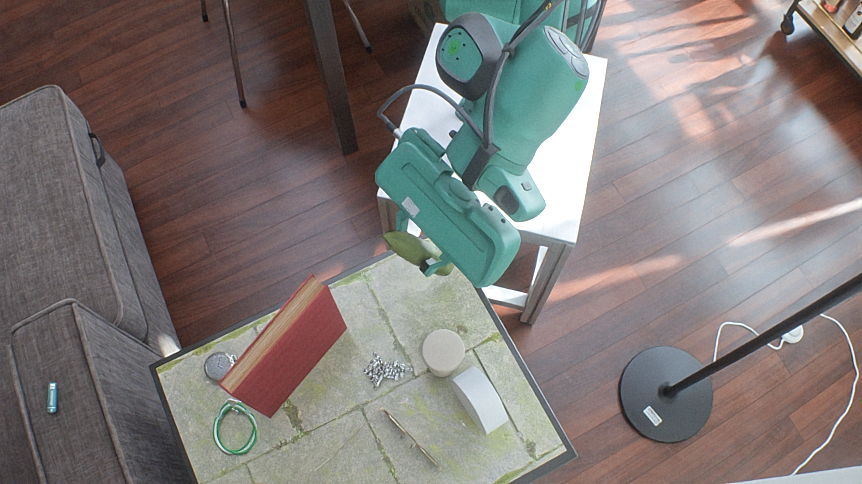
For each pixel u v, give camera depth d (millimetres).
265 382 865
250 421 971
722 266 1766
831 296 883
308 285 850
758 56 2064
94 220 1327
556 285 1754
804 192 1856
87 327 1038
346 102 1693
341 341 1029
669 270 1765
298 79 2038
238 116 1987
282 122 1974
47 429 942
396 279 1069
